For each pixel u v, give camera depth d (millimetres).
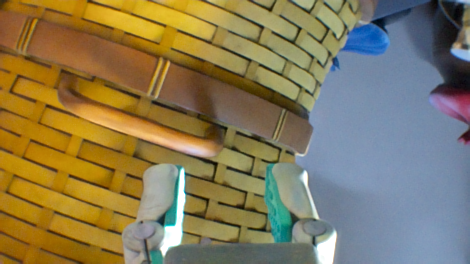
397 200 1591
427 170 1602
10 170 361
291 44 410
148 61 366
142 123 321
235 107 387
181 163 376
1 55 397
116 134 368
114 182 363
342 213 1565
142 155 370
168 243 192
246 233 410
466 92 1285
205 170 386
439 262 1622
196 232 380
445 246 1623
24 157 366
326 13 423
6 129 374
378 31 1207
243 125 393
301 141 449
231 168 399
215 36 381
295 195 202
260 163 416
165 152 373
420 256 1611
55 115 368
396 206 1591
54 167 359
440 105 1381
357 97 1558
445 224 1620
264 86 409
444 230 1620
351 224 1571
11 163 361
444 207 1617
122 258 358
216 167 392
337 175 1558
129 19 370
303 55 422
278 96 417
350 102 1555
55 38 370
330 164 1553
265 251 128
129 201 362
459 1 337
